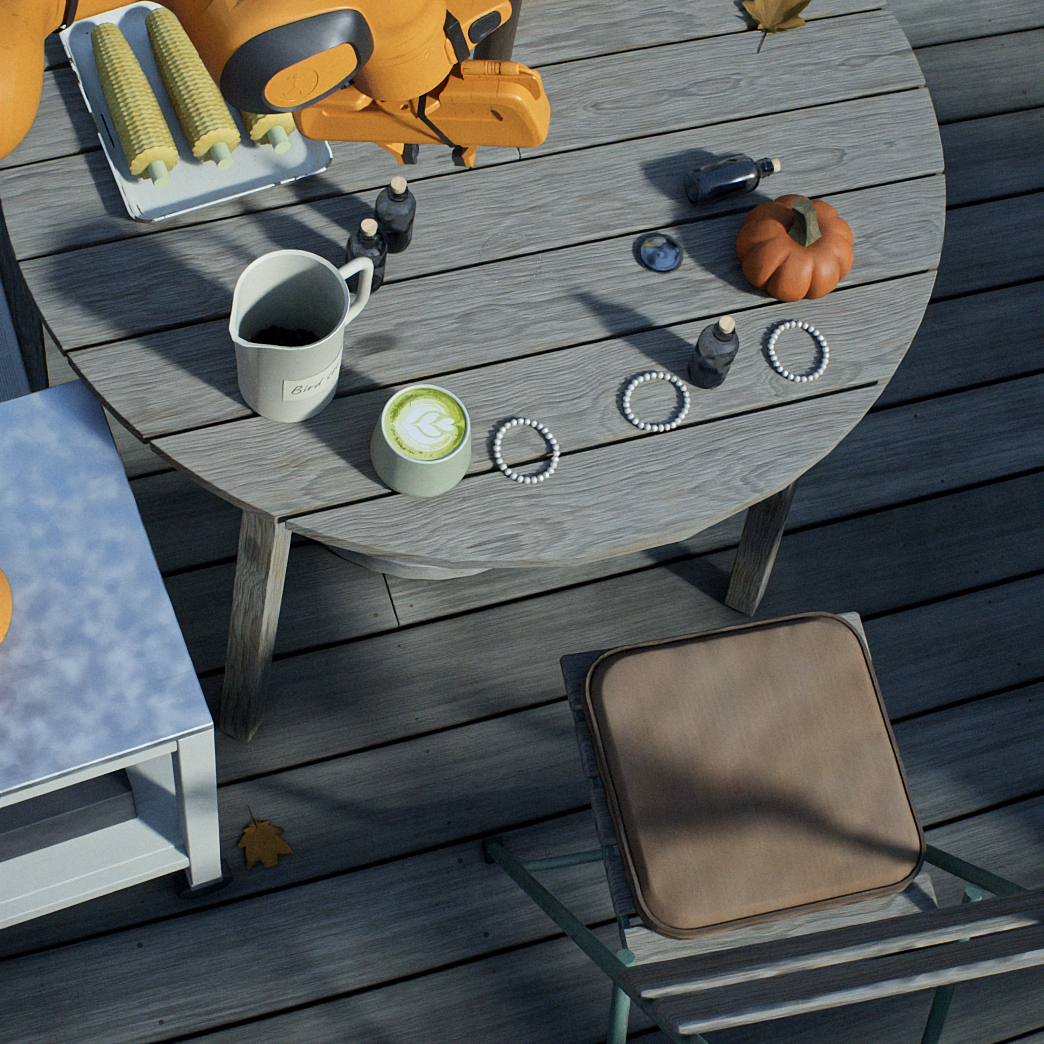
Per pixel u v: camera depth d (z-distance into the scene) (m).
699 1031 1.654
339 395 1.987
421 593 2.683
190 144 2.045
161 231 2.042
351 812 2.548
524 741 2.615
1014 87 3.162
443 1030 2.447
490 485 1.957
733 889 2.042
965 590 2.785
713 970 1.792
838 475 2.831
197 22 1.426
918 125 2.201
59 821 2.192
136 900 2.468
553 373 2.016
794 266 2.030
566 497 1.961
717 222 2.115
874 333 2.081
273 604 2.272
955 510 2.830
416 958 2.481
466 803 2.571
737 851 2.057
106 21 2.122
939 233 2.144
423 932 2.496
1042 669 2.743
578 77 2.172
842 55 2.229
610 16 2.213
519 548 1.933
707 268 2.090
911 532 2.807
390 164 2.097
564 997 2.482
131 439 2.726
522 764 2.601
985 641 2.751
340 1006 2.444
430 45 1.483
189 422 1.947
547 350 2.036
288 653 2.633
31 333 2.260
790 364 2.054
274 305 1.938
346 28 1.407
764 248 2.038
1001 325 2.969
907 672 2.718
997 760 2.681
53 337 1.978
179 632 1.934
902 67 2.233
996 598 2.780
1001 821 2.644
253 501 1.921
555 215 2.094
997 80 3.164
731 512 1.987
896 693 2.704
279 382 1.882
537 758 2.607
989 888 2.041
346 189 2.079
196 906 2.474
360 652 2.638
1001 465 2.869
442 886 2.523
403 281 2.041
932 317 2.960
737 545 2.783
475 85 1.552
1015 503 2.846
